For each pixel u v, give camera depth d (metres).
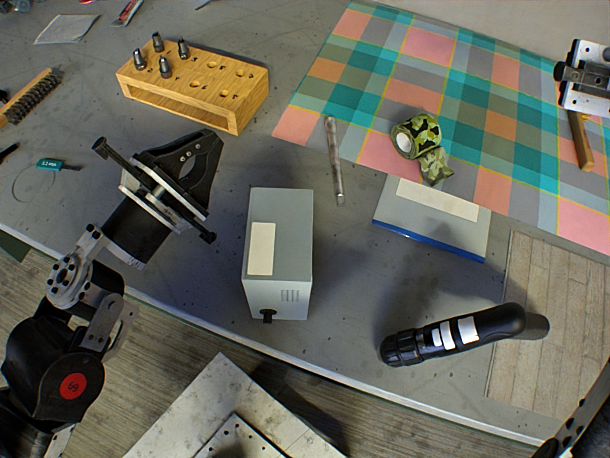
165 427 0.770
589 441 0.154
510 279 0.505
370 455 1.165
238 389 0.819
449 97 0.673
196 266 0.498
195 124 0.615
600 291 0.500
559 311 0.484
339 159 0.577
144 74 0.597
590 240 0.542
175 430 0.768
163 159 0.359
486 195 0.571
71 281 0.327
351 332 0.465
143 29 0.741
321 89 0.665
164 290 0.480
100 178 0.558
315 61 0.701
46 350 0.316
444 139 0.621
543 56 0.774
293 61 0.700
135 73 0.598
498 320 0.369
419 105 0.658
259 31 0.743
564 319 0.479
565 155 0.623
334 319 0.472
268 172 0.574
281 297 0.401
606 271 0.516
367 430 1.204
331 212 0.546
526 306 0.487
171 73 0.593
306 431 0.783
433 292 0.494
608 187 0.595
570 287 0.502
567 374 0.443
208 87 0.585
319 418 1.218
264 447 0.763
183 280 0.488
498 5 0.726
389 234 0.533
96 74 0.671
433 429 1.208
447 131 0.631
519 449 1.173
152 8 0.780
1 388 0.324
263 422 0.788
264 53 0.709
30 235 0.506
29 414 0.293
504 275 0.509
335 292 0.489
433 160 0.576
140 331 1.326
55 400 0.305
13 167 0.563
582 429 0.163
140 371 1.259
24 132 0.599
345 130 0.620
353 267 0.507
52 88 0.644
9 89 0.652
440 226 0.542
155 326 1.338
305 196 0.407
